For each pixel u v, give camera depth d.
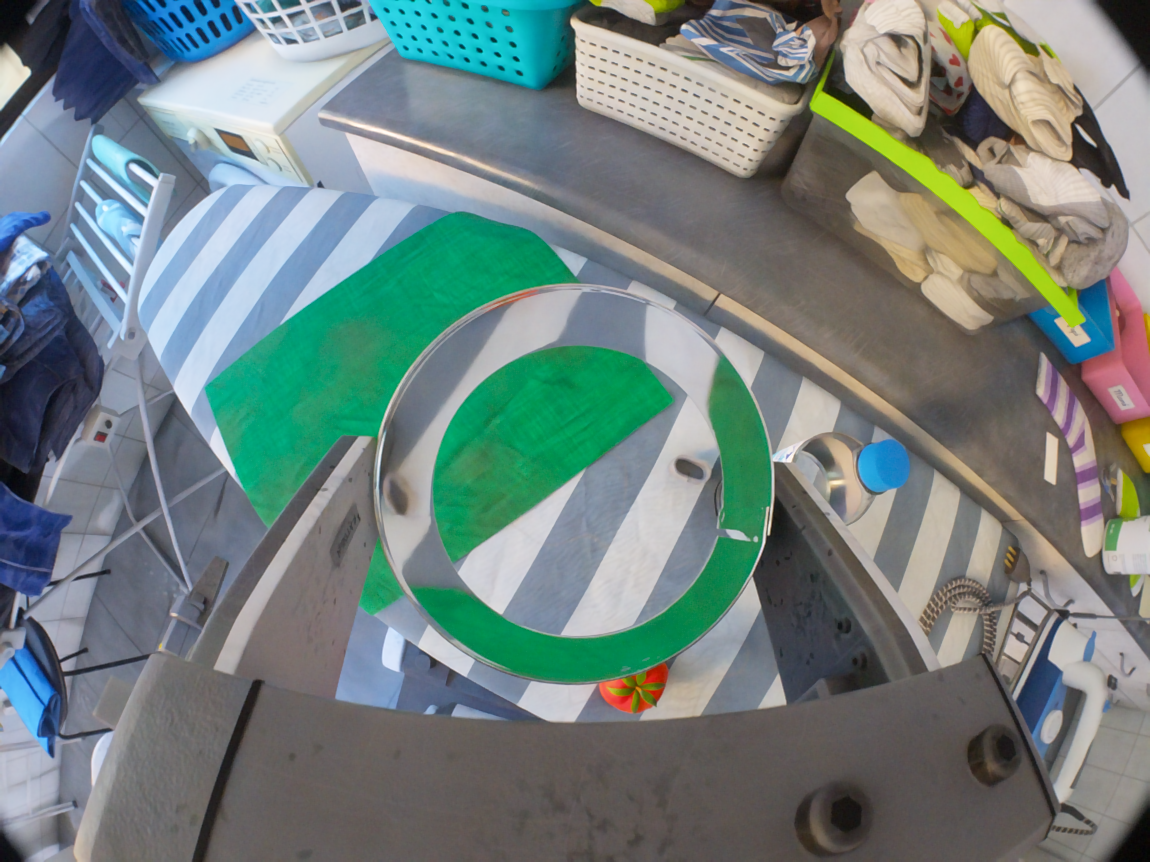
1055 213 0.192
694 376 0.108
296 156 0.539
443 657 0.359
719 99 0.320
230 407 0.391
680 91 0.334
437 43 0.384
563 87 0.424
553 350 0.413
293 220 0.439
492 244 0.435
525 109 0.414
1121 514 0.345
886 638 0.050
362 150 0.499
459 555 0.374
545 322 0.109
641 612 0.371
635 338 0.112
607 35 0.302
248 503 1.180
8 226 0.352
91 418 0.516
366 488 0.085
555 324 0.111
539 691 0.354
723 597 0.085
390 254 0.429
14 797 0.523
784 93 0.297
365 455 0.084
